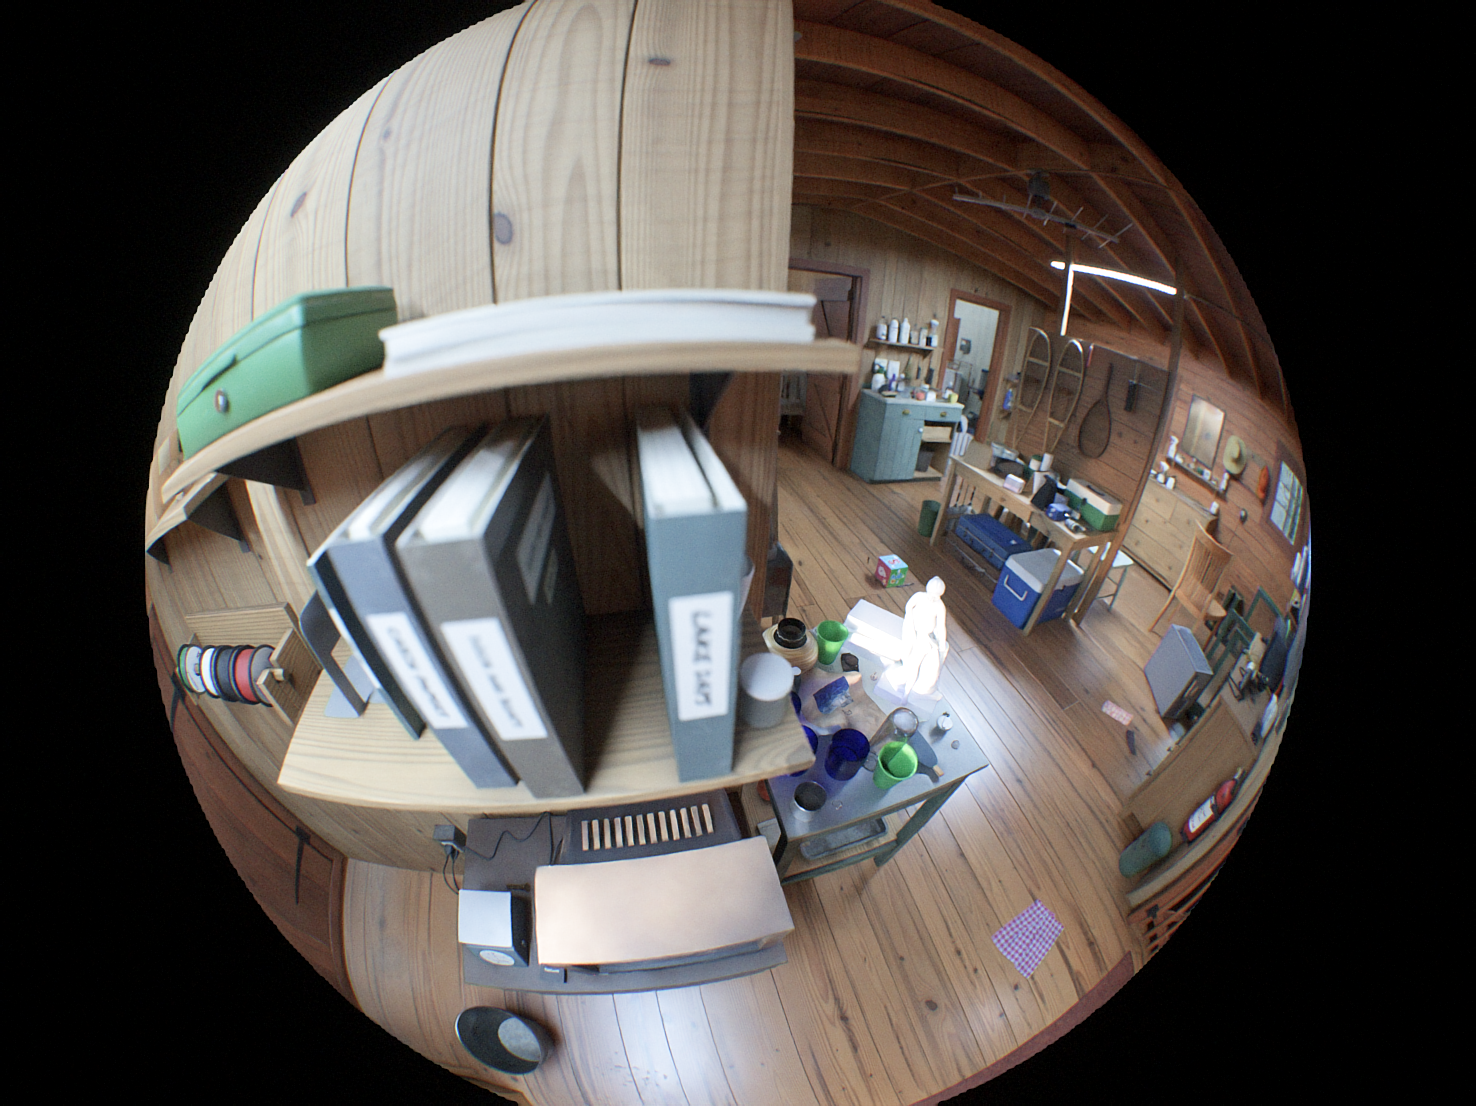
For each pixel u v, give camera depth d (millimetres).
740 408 481
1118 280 1964
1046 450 2448
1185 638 1555
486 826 792
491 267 331
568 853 533
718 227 363
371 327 254
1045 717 1733
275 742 577
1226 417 1838
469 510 231
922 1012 726
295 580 428
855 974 899
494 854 732
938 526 3047
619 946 407
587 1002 791
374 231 257
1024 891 1033
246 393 162
